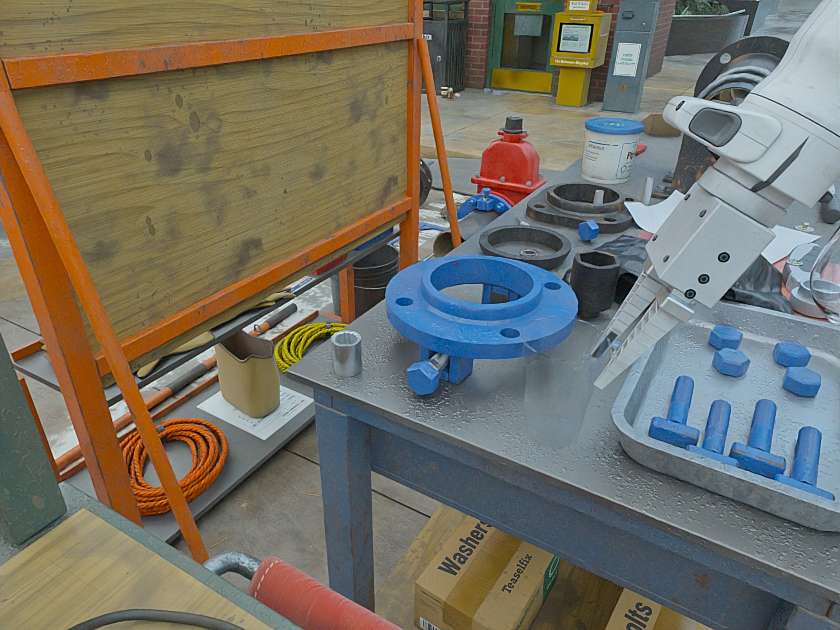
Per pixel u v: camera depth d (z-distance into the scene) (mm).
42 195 887
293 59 1350
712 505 528
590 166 1346
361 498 800
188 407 1869
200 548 1144
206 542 1526
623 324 571
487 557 987
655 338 491
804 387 653
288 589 499
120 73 997
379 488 1691
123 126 1046
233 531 1556
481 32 7383
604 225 1075
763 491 508
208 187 1237
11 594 422
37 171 878
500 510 711
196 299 1289
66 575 435
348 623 473
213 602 417
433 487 756
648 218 1141
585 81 6574
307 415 1843
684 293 474
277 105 1344
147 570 439
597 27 6167
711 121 437
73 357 1058
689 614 630
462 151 4909
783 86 427
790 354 701
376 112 1675
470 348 633
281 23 1293
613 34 6659
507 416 628
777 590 507
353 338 694
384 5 1582
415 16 1682
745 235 448
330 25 1425
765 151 430
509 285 774
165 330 1214
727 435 601
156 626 402
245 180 1320
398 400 648
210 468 1591
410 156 1871
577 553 676
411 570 1091
